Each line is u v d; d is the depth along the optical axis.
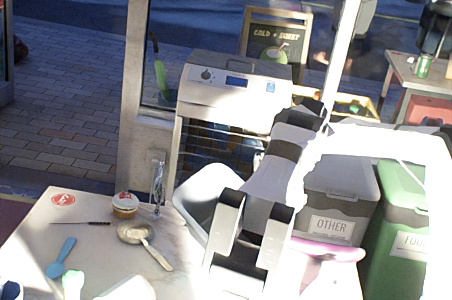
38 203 1.436
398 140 1.047
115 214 1.435
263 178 0.718
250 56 3.778
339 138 1.107
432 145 0.992
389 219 2.262
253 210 0.701
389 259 2.350
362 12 5.755
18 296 1.006
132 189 2.804
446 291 1.071
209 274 0.695
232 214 0.676
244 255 0.689
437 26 5.691
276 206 0.672
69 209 1.433
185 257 1.331
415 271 2.365
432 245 1.066
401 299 2.440
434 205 1.032
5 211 2.657
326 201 2.246
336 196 2.184
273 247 0.667
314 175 2.264
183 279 1.261
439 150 0.987
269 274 0.672
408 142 1.035
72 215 1.412
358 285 1.340
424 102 3.586
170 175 2.326
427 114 3.539
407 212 2.234
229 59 2.217
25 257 1.248
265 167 0.741
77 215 1.415
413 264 2.350
